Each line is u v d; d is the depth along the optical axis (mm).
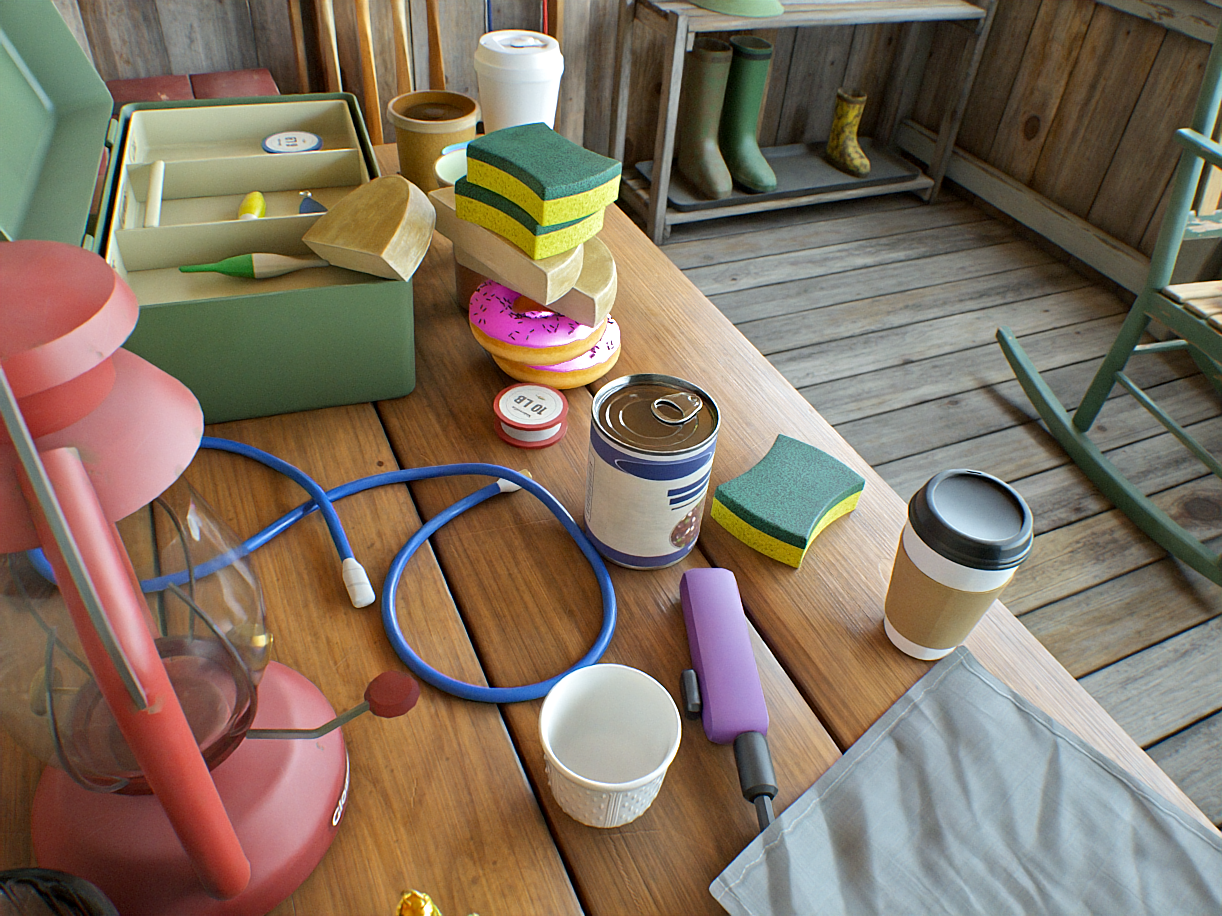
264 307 591
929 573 479
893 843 440
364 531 575
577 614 537
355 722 471
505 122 940
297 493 596
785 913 395
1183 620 1562
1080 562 1653
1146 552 1686
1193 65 2111
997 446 1901
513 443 647
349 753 457
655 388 555
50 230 628
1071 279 2507
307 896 402
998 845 443
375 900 403
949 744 485
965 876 430
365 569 551
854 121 2697
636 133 2672
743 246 2504
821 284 2374
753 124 2544
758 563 579
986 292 2410
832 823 446
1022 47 2532
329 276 685
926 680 517
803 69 2776
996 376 2104
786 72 2758
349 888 406
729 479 639
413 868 415
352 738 464
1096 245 2413
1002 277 2483
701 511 562
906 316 2282
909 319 2272
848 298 2329
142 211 743
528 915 403
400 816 434
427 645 512
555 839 439
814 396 1988
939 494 482
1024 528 465
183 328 582
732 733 463
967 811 456
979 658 533
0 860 402
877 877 427
